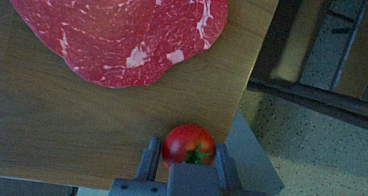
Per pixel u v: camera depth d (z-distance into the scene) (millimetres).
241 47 261
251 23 258
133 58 218
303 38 610
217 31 233
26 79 216
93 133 243
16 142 226
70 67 207
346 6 1154
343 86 682
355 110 479
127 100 244
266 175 895
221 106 273
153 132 259
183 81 254
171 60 228
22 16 189
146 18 212
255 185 893
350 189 1480
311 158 1337
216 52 255
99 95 235
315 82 1217
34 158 234
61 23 197
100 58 210
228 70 264
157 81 247
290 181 1339
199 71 256
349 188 1475
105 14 202
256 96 1148
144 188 155
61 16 195
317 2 595
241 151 839
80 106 233
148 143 261
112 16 204
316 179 1386
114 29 208
